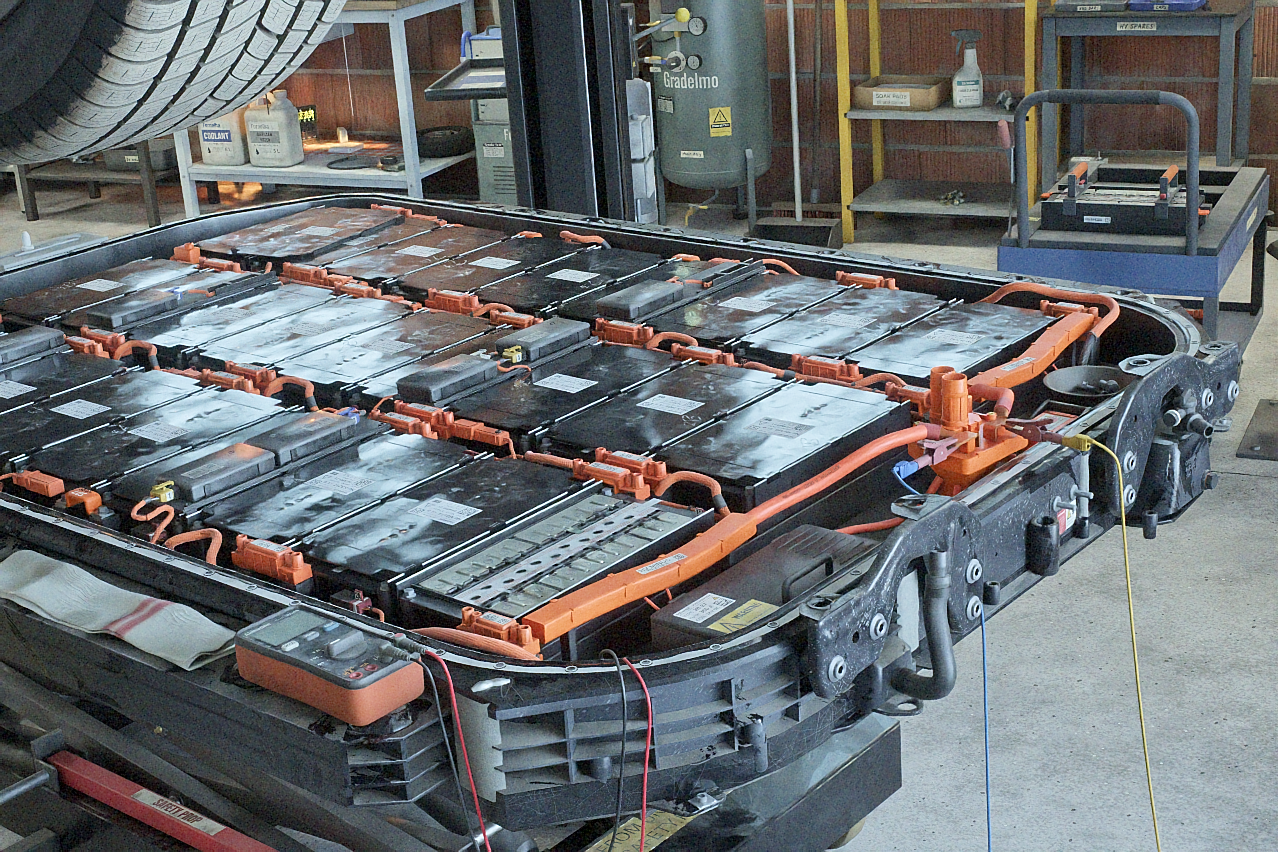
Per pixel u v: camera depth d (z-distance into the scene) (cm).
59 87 157.3
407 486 232.4
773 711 187.7
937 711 349.9
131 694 201.3
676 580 203.8
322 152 759.6
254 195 801.3
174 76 158.2
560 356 277.4
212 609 210.1
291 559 212.6
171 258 354.4
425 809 296.7
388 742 180.5
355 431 248.9
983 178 675.8
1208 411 249.3
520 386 264.8
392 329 295.1
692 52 648.9
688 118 657.8
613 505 224.2
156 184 835.2
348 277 325.7
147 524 233.3
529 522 220.7
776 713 190.3
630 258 324.8
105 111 158.4
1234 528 416.6
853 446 240.3
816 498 235.7
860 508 242.8
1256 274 497.5
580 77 450.4
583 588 199.5
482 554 213.3
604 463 236.6
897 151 685.9
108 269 342.6
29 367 289.5
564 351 276.9
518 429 252.7
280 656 184.3
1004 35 655.9
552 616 193.7
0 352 289.1
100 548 220.7
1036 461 224.2
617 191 457.1
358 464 240.4
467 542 215.0
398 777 181.2
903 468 216.3
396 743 179.7
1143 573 398.5
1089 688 354.0
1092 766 328.2
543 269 322.0
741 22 647.7
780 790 288.1
